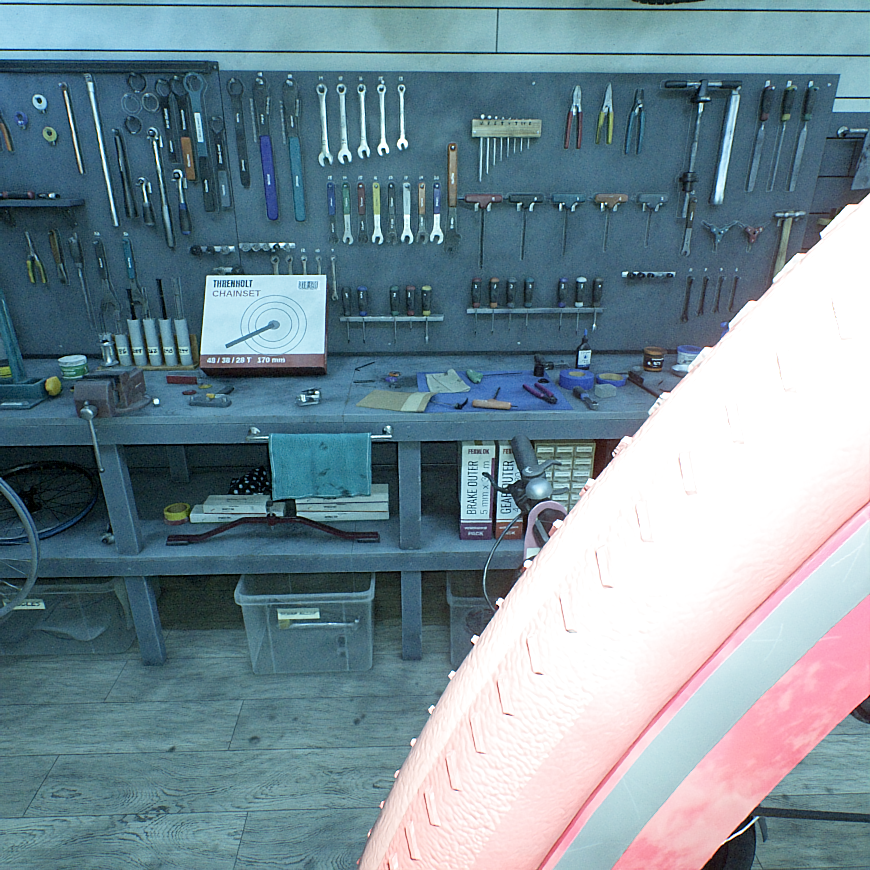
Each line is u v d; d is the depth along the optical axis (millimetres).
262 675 2090
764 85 1988
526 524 2059
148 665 2126
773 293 93
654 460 95
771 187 2090
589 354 2136
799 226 2163
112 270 2148
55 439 1767
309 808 1656
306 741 1850
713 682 104
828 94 2004
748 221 2151
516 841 108
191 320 2224
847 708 115
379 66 1951
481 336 2280
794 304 88
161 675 2090
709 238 2169
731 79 1979
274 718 1927
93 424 1751
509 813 106
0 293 1769
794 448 85
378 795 1691
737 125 2031
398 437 1798
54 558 1932
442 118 1996
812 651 103
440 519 2148
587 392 1940
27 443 1769
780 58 1977
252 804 1666
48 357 2279
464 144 2028
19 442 1767
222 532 2070
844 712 115
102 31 1892
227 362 2025
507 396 1899
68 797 1684
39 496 2128
